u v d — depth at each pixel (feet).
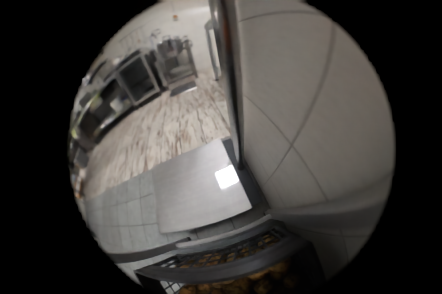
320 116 0.301
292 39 0.210
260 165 1.253
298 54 0.240
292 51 0.253
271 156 0.880
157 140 2.582
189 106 3.285
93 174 2.188
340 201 0.210
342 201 0.198
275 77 0.436
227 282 0.393
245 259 0.419
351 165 0.209
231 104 0.679
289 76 0.351
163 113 3.363
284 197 0.866
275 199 1.123
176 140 2.469
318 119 0.316
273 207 1.295
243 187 1.545
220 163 1.729
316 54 0.176
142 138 2.769
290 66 0.313
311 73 0.245
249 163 1.764
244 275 0.256
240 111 0.738
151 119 3.316
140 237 1.146
